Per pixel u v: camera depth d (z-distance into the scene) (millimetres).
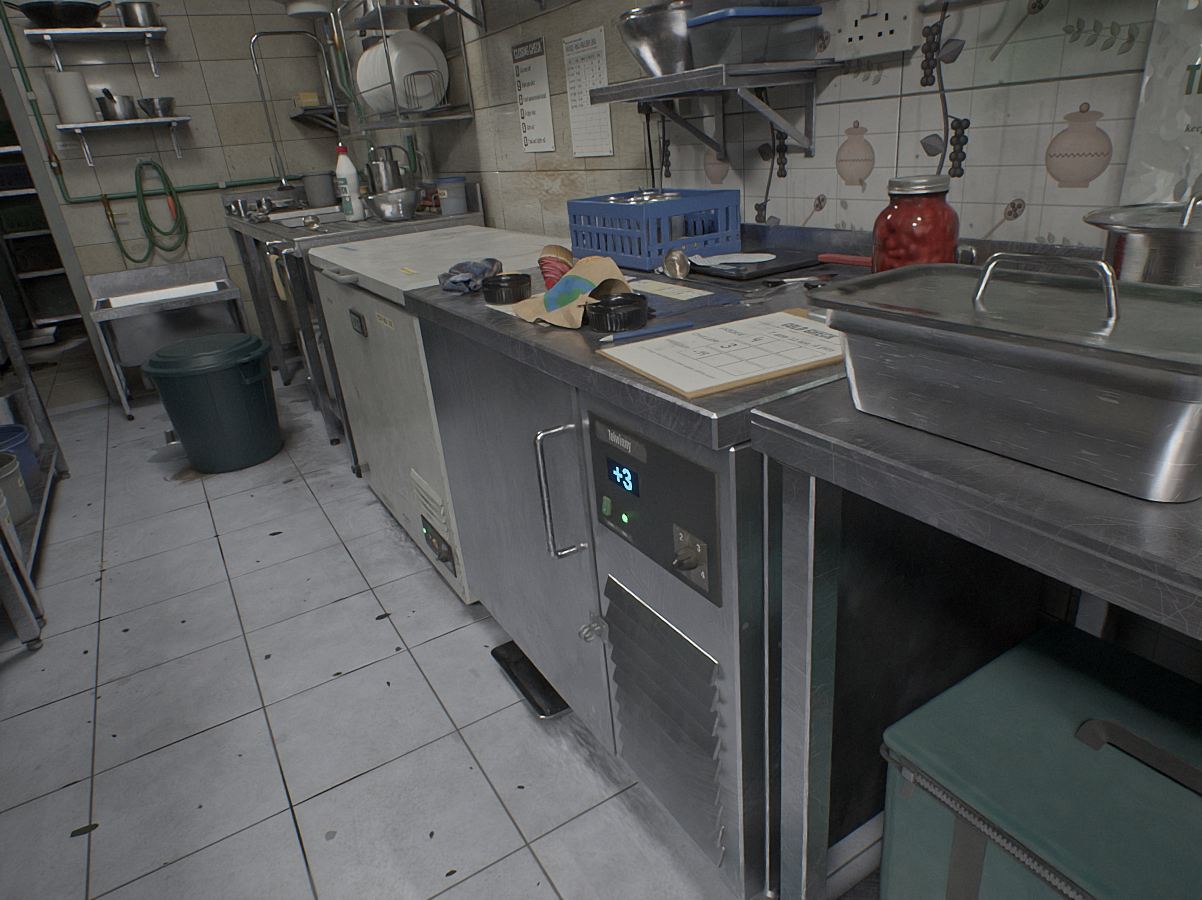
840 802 1079
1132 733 742
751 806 966
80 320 6514
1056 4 997
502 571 1538
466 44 2544
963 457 550
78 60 3611
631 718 1167
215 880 1286
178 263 4037
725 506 799
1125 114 964
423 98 2681
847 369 639
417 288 1545
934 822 803
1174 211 811
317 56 4117
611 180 2014
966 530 516
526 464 1255
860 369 623
